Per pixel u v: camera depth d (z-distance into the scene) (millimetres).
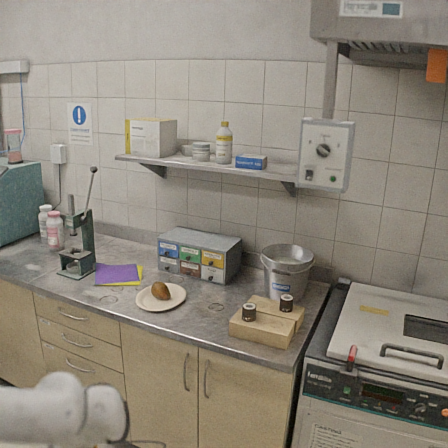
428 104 1620
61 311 1869
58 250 2259
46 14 2281
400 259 1855
